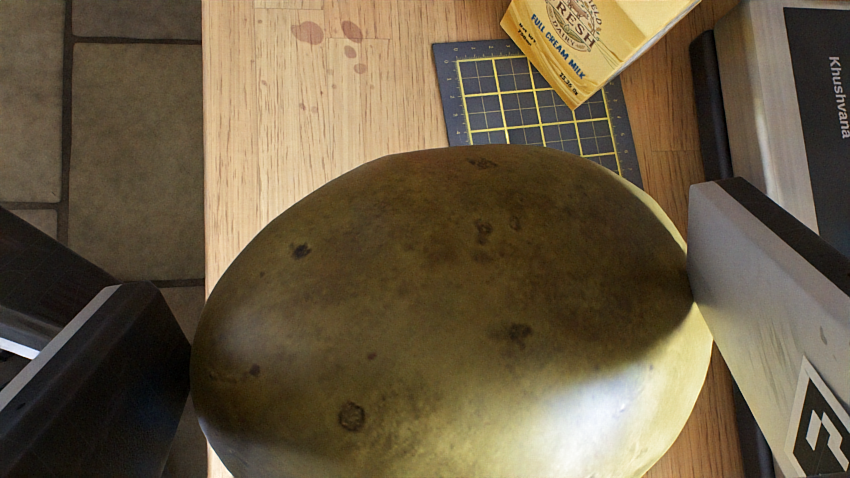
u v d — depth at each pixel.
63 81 1.222
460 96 0.406
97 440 0.079
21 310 0.111
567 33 0.367
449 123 0.401
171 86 1.255
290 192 0.378
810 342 0.063
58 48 1.230
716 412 0.403
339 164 0.387
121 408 0.084
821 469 0.065
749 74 0.374
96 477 0.077
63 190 1.187
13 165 1.176
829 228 0.357
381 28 0.407
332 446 0.079
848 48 0.381
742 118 0.381
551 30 0.377
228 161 0.375
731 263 0.081
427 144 0.399
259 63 0.389
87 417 0.077
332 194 0.094
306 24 0.398
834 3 0.387
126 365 0.087
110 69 1.239
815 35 0.378
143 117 1.234
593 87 0.381
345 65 0.398
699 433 0.398
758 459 0.376
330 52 0.398
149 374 0.092
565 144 0.413
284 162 0.381
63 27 1.240
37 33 1.227
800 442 0.069
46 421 0.071
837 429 0.060
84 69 1.230
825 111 0.370
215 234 0.366
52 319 0.113
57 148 1.196
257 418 0.082
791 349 0.068
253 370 0.083
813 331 0.062
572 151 0.413
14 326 0.110
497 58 0.415
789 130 0.364
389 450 0.078
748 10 0.377
